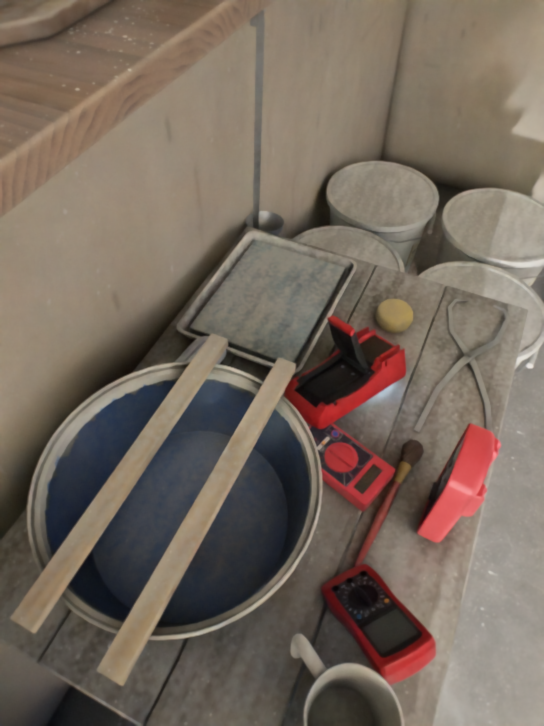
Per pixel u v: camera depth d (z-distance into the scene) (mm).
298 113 1206
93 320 752
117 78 298
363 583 605
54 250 633
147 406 716
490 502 1347
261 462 736
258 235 1016
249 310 895
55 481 619
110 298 772
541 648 1142
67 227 640
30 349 652
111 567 649
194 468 731
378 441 761
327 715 555
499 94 1876
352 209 1474
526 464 1413
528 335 1184
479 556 1264
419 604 625
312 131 1333
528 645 1146
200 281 1029
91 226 680
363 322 904
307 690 572
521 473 1397
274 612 620
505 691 1093
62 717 1069
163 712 560
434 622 613
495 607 1193
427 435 766
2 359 614
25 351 645
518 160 2013
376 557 659
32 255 603
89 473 683
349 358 788
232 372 691
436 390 809
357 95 1596
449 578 643
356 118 1672
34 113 273
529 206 1478
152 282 865
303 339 855
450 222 1436
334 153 1578
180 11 359
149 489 712
